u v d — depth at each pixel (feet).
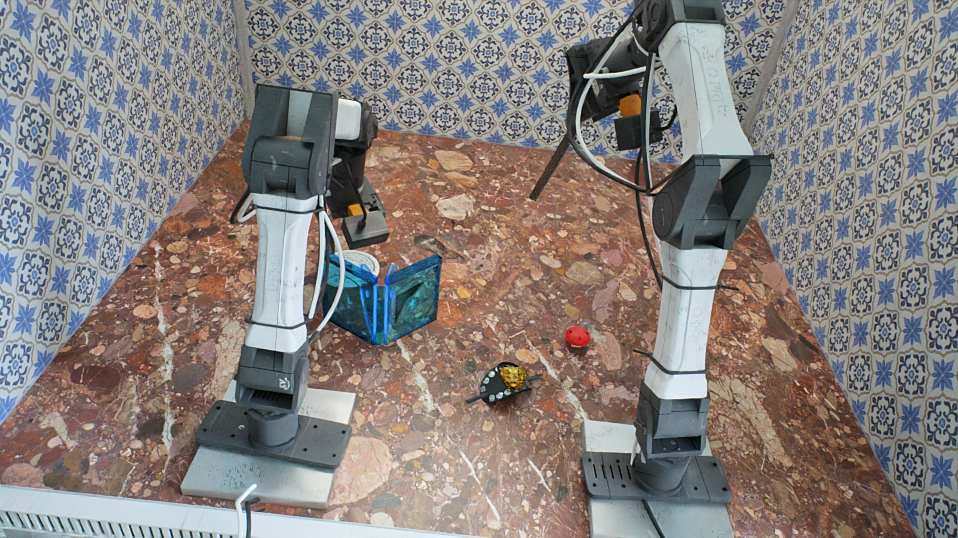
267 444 2.926
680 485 2.983
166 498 2.818
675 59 2.650
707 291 2.664
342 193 3.686
